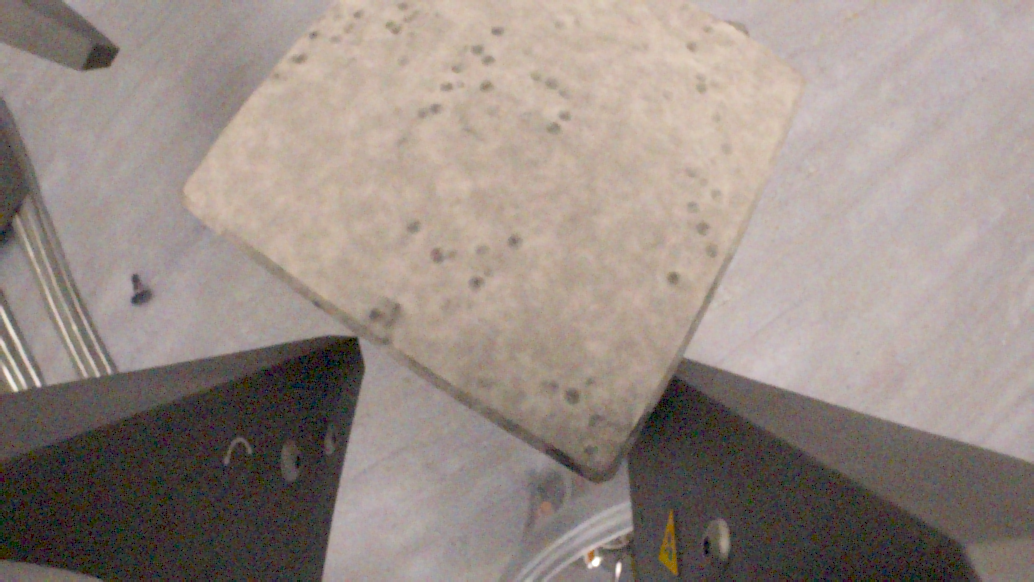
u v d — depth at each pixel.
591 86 0.078
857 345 0.374
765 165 0.076
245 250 0.071
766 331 0.375
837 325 0.373
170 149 0.378
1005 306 0.363
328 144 0.074
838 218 0.364
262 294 0.387
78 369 0.373
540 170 0.074
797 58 0.352
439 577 0.409
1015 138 0.345
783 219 0.366
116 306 0.395
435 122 0.075
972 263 0.361
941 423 0.378
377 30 0.078
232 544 0.054
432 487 0.399
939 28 0.338
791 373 0.378
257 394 0.065
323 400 0.091
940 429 0.379
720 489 0.056
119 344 0.399
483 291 0.070
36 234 0.362
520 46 0.079
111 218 0.386
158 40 0.367
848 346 0.374
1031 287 0.359
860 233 0.364
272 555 0.065
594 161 0.075
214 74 0.370
